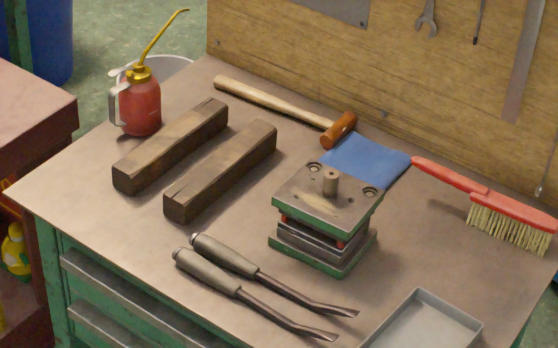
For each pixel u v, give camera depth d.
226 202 1.532
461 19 1.470
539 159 1.508
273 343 1.291
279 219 1.425
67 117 1.830
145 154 1.548
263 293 1.369
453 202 1.547
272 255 1.434
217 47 1.871
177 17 3.483
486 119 1.540
